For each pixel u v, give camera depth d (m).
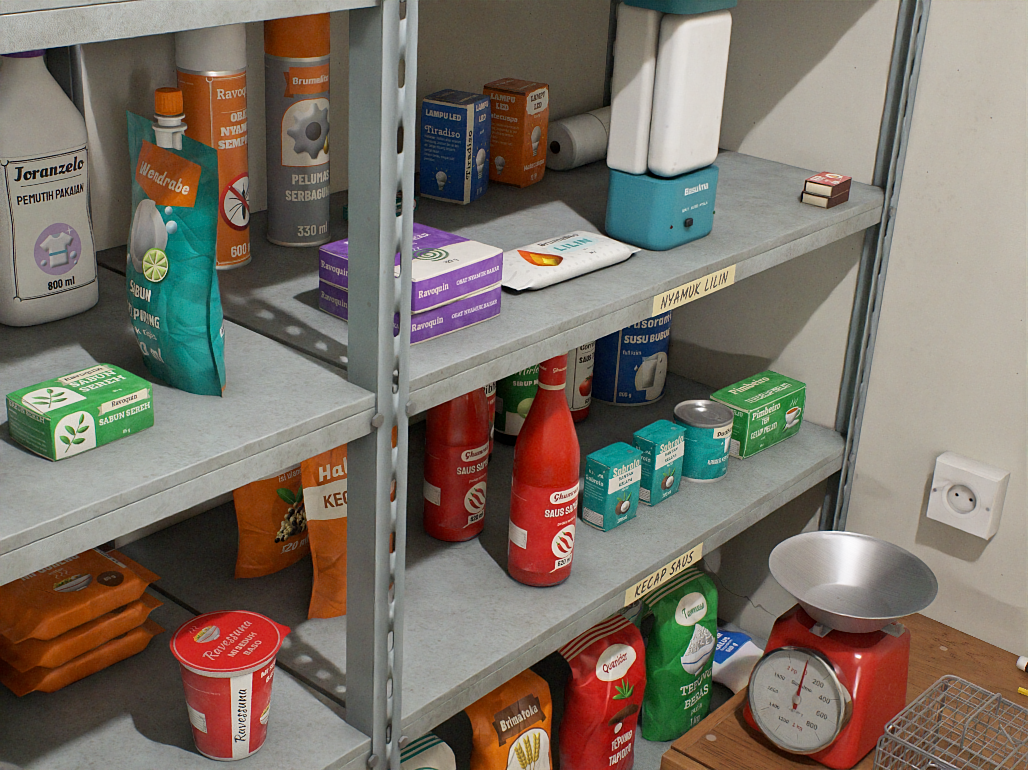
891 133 1.792
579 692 1.725
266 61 1.435
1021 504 1.830
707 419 1.794
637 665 1.772
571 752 1.775
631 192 1.534
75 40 0.872
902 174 1.798
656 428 1.741
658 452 1.712
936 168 1.779
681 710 1.893
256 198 1.597
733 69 1.926
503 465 1.821
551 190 1.732
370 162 1.105
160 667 1.397
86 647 1.352
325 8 1.013
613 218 1.559
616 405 2.002
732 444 1.869
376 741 1.318
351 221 1.137
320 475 1.424
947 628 1.938
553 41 1.903
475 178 1.666
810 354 1.972
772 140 1.918
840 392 1.958
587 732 1.750
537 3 1.856
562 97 1.953
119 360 1.211
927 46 1.743
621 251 1.491
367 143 1.101
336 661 1.421
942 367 1.848
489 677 1.435
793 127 1.892
